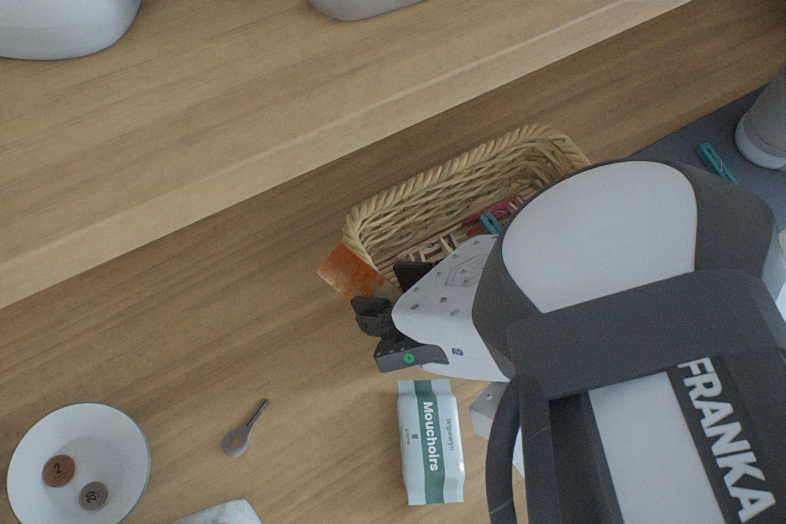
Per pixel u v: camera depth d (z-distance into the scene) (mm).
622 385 179
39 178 264
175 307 671
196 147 277
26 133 272
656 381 175
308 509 602
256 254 705
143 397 630
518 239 237
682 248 202
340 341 673
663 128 832
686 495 151
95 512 576
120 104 282
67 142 272
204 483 603
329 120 289
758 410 156
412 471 602
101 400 625
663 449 161
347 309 688
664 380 174
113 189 265
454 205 731
